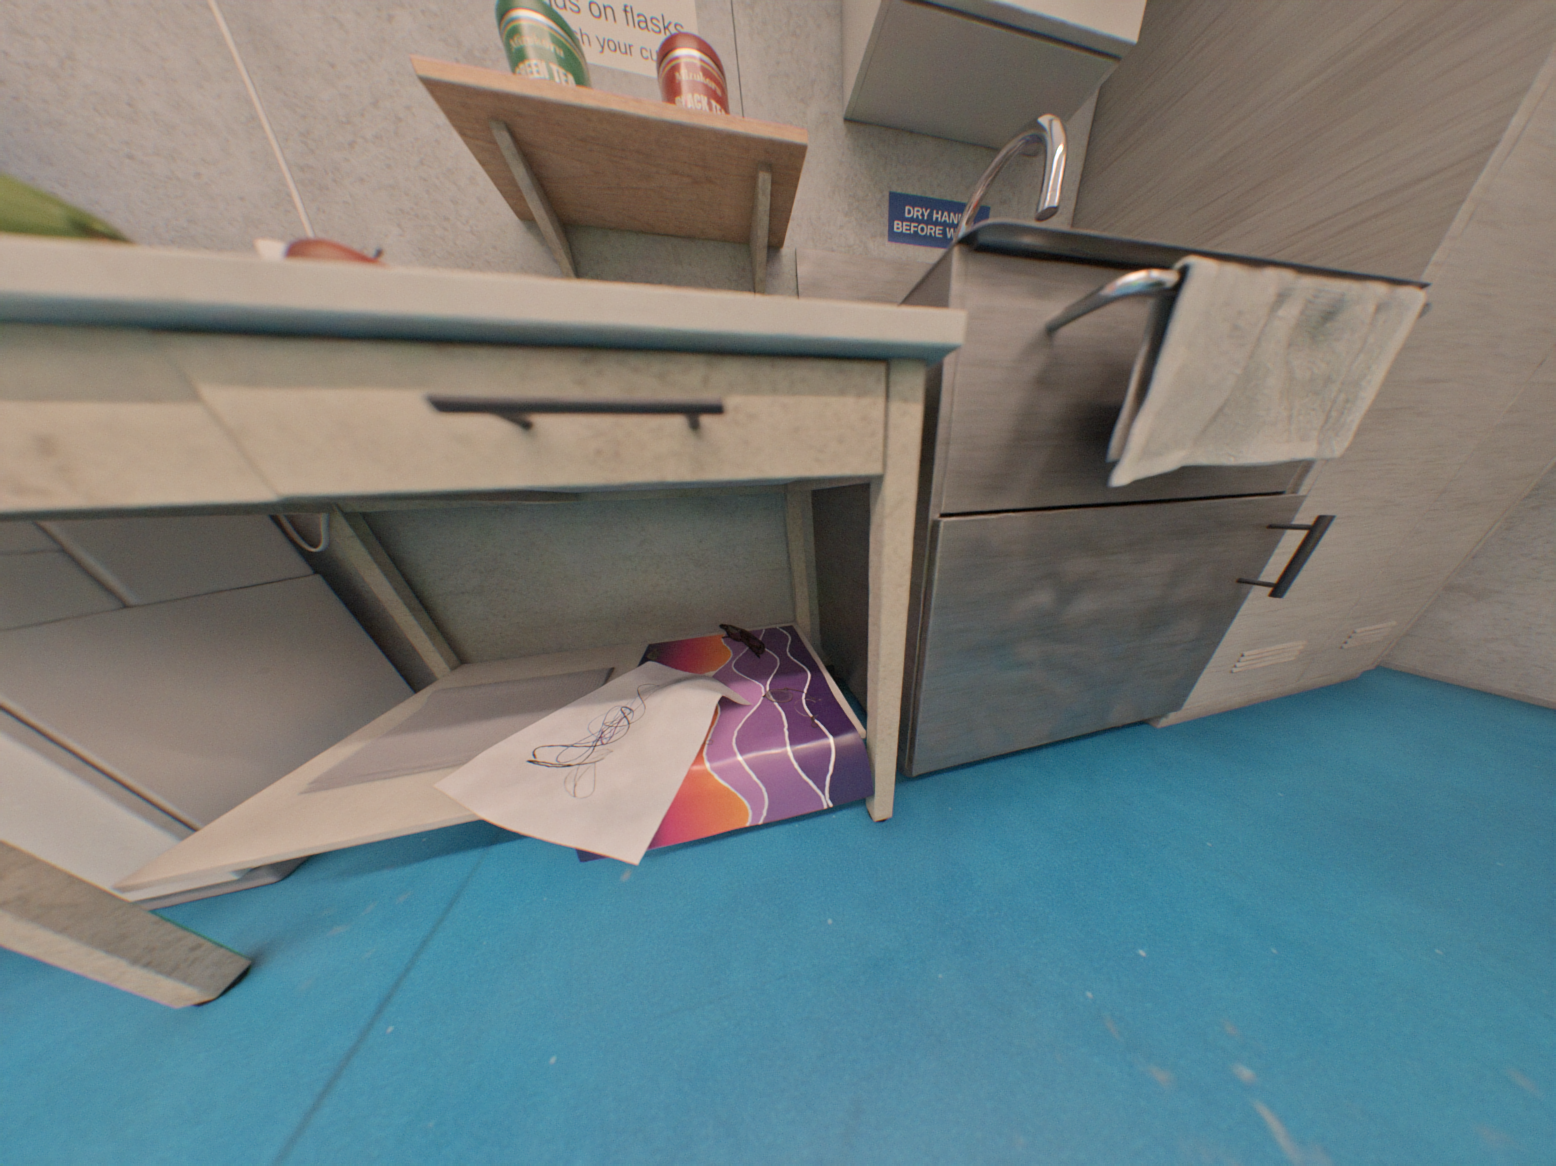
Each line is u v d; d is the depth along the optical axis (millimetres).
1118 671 481
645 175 409
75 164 373
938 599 346
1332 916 354
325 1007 324
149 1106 273
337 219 429
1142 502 569
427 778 389
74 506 171
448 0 383
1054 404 301
